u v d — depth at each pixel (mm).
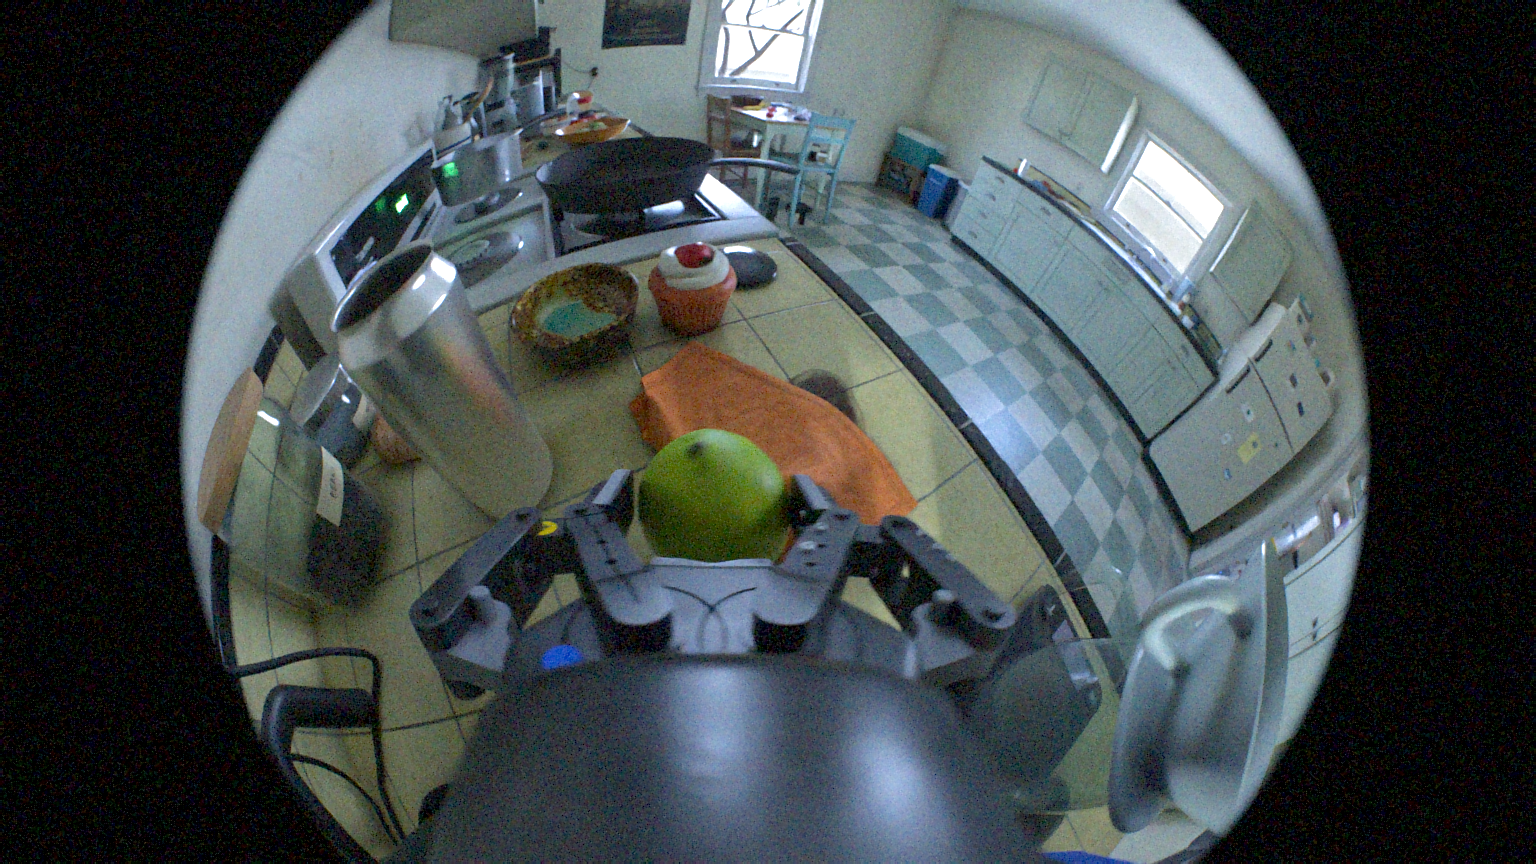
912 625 79
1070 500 1452
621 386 268
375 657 111
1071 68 1056
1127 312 1655
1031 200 1938
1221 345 1225
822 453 233
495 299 302
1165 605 57
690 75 1731
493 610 61
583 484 222
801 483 145
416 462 199
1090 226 1648
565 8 822
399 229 278
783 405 275
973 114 2284
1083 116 1289
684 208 475
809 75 2043
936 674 64
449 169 318
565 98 768
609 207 351
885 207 2978
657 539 133
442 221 430
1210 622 52
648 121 1926
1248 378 805
